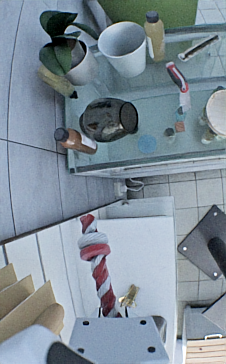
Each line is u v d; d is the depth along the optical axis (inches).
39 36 17.80
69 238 20.69
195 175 50.55
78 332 4.79
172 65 17.48
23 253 13.40
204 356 33.29
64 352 2.31
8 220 13.39
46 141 19.52
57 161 21.47
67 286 18.67
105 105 15.55
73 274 20.32
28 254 13.94
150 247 18.59
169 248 18.02
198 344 33.93
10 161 14.19
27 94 16.41
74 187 25.05
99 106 15.76
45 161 19.13
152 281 18.58
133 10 29.36
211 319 21.56
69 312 17.99
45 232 16.62
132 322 5.44
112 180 43.13
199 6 45.97
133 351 3.91
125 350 3.97
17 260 12.63
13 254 12.36
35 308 7.22
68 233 20.62
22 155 15.69
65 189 22.70
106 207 34.49
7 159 13.86
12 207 14.00
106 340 4.44
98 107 15.78
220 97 15.96
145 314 18.85
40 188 17.94
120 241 19.51
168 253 18.06
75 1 28.69
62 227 19.58
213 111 16.27
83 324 5.23
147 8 28.44
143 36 14.97
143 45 14.45
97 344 4.23
